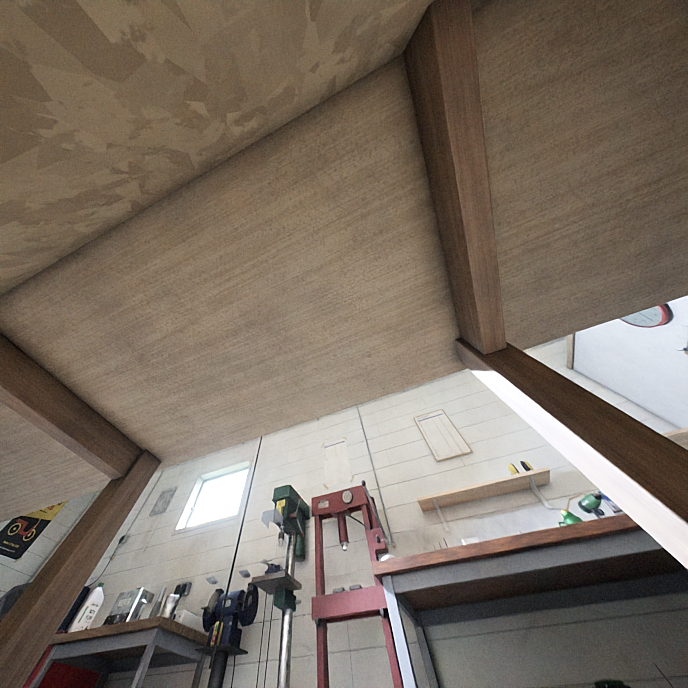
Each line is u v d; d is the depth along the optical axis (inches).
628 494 8.76
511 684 38.29
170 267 15.94
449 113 10.22
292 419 22.57
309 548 66.25
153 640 48.00
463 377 92.97
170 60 6.00
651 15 10.81
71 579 16.22
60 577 15.81
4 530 98.75
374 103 12.16
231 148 12.25
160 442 23.99
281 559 66.88
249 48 6.81
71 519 118.18
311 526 70.91
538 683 37.45
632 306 17.38
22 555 100.44
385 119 12.46
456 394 87.85
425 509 61.27
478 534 54.38
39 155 6.85
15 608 14.79
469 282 13.99
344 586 56.58
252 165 13.35
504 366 14.55
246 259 15.72
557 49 11.30
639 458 8.75
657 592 38.45
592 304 17.30
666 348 51.25
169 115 7.83
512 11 10.74
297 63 8.42
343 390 20.95
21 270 14.30
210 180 13.67
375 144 12.94
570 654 38.31
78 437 19.99
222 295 16.86
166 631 50.70
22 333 18.20
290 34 7.04
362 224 14.77
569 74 11.70
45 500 28.71
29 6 3.90
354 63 10.18
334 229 14.90
